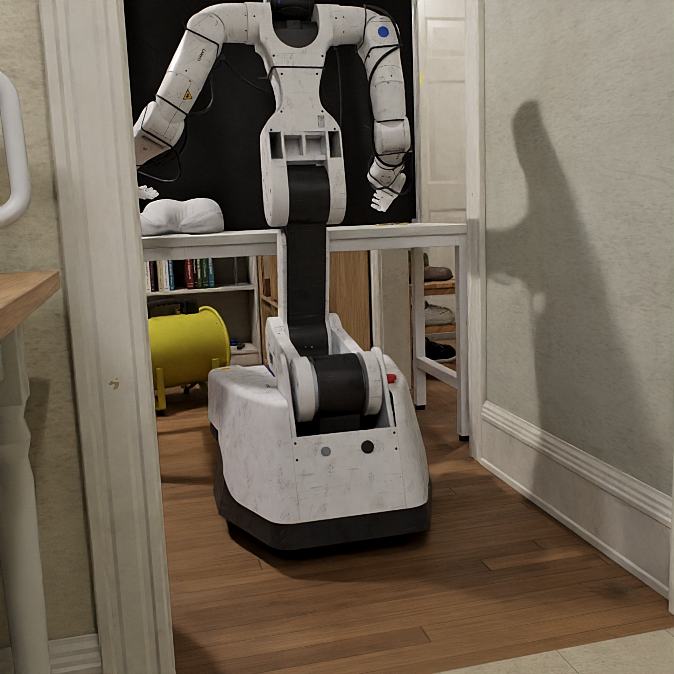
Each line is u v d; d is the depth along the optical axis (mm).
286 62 1982
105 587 1115
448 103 4575
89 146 1026
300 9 1986
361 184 3011
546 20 1906
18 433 913
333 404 1801
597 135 1733
